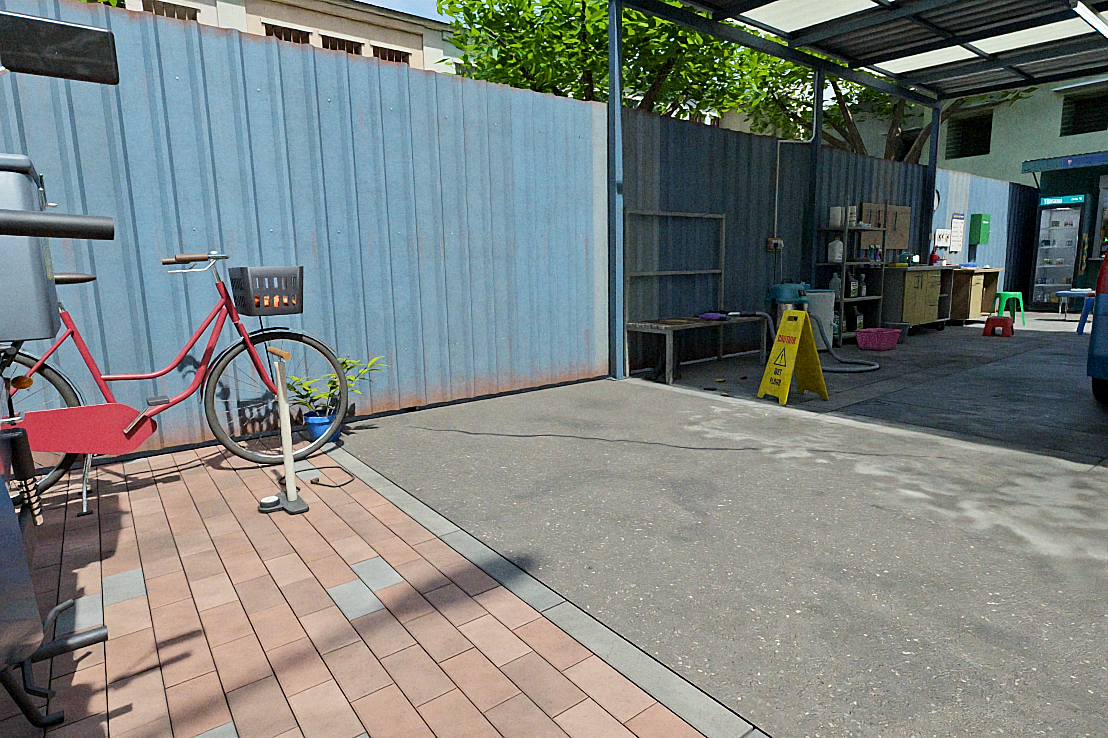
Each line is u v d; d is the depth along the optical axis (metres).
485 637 1.553
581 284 4.834
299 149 3.458
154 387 3.150
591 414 3.866
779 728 1.228
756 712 1.273
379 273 3.824
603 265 4.950
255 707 1.321
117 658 1.501
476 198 4.177
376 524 2.261
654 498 2.452
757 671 1.401
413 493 2.564
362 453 3.142
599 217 4.867
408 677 1.407
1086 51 6.400
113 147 2.936
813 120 6.429
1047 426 3.371
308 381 3.440
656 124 5.110
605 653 1.478
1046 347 6.308
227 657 1.495
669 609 1.660
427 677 1.406
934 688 1.333
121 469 2.965
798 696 1.317
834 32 5.607
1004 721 1.234
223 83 3.195
